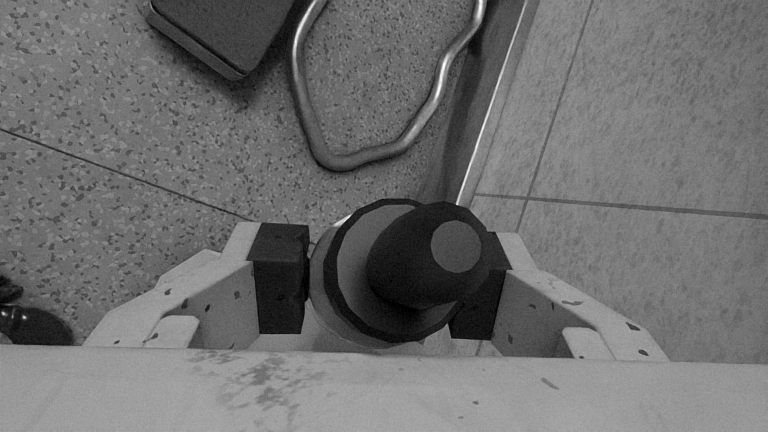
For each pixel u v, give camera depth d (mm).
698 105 259
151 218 284
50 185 254
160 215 286
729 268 223
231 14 266
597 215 284
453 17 399
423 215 55
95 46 258
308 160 338
